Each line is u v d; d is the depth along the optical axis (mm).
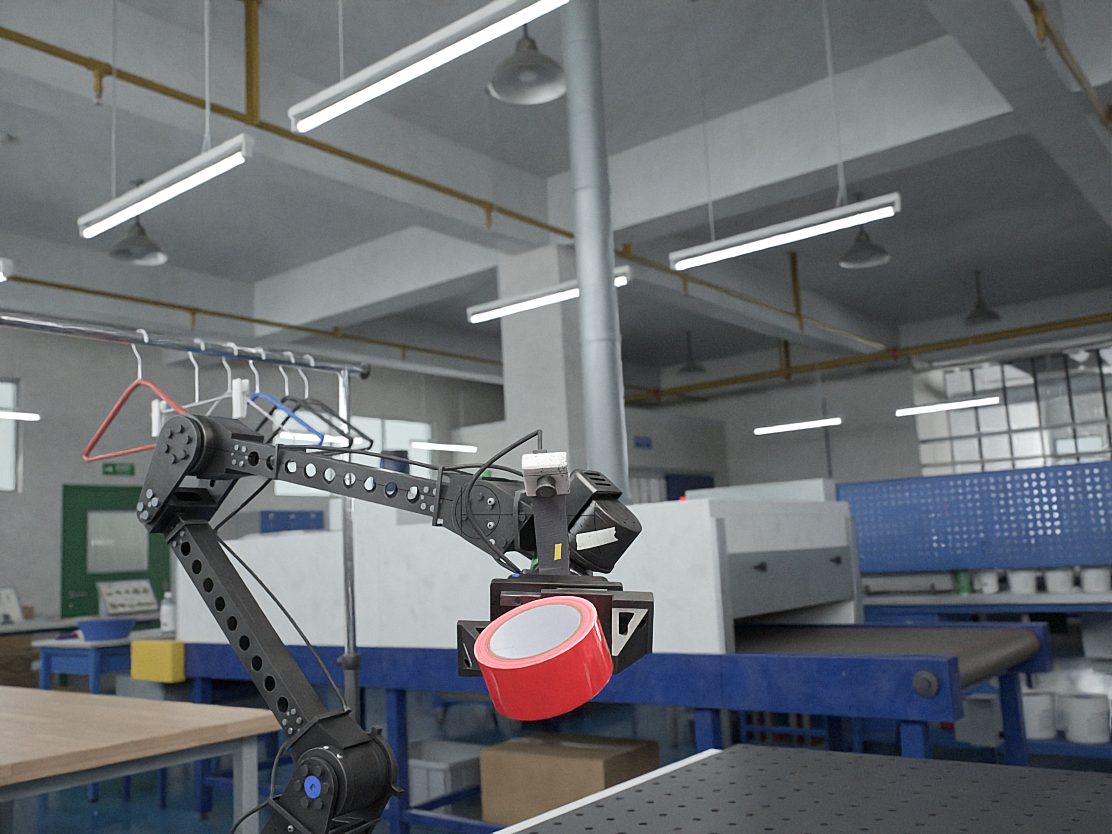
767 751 1711
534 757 3804
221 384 11749
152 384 1779
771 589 3265
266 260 9464
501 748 3946
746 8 5477
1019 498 4723
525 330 7674
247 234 8708
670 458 14020
